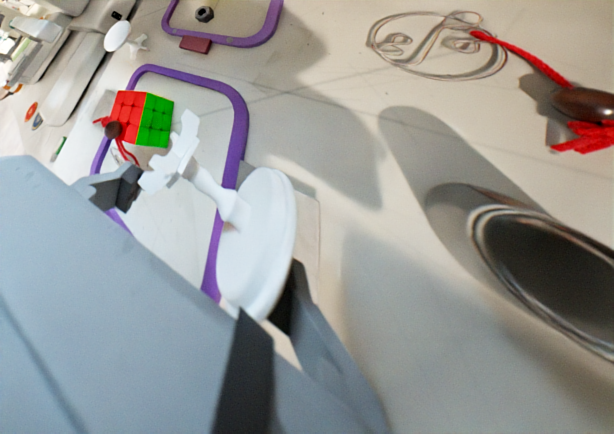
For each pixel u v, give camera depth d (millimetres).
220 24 282
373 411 52
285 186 96
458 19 140
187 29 318
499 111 115
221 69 240
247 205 102
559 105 100
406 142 128
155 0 436
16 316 53
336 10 199
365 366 98
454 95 127
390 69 152
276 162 161
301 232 128
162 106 235
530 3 130
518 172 102
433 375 88
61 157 328
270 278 73
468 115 120
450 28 142
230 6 290
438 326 93
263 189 100
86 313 55
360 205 125
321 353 63
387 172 126
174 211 185
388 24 168
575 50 111
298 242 127
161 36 350
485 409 80
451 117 123
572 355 77
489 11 138
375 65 158
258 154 171
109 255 70
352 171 135
